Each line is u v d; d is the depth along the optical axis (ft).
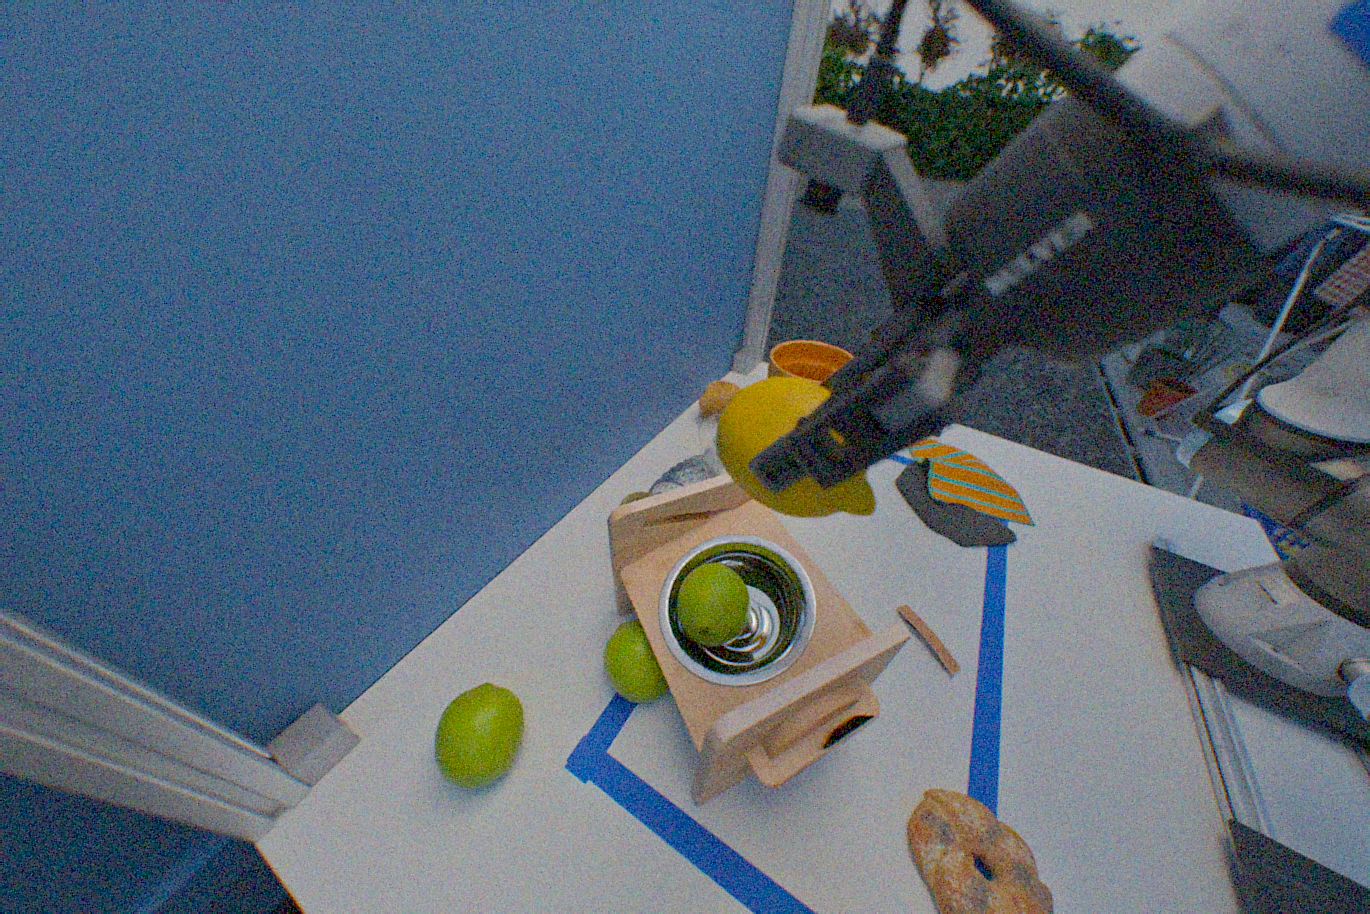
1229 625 1.501
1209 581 1.645
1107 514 2.103
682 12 1.372
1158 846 1.148
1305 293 10.340
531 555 1.726
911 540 1.903
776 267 2.629
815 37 1.920
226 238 0.715
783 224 2.430
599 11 1.129
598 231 1.422
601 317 1.598
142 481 0.739
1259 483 1.437
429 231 0.978
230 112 0.668
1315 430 1.303
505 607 1.551
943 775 1.241
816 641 1.115
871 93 0.487
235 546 0.890
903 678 1.444
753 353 2.915
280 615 1.019
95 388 0.658
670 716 1.315
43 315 0.595
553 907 0.998
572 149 1.218
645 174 1.509
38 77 0.529
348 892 0.997
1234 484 1.505
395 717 1.270
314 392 0.906
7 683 0.608
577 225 1.337
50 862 1.038
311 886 1.001
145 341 0.682
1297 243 11.300
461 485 1.335
